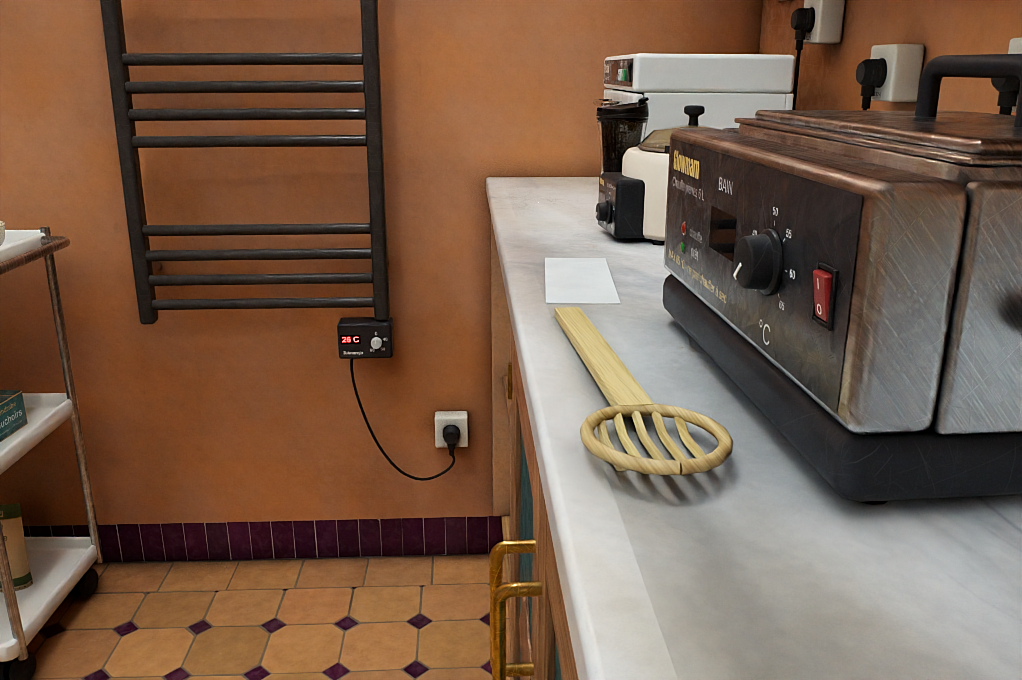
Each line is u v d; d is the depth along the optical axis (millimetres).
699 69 1282
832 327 412
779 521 416
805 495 441
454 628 1742
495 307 1793
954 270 378
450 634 1723
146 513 1932
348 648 1680
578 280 886
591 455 487
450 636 1717
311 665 1630
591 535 403
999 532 405
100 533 1941
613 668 313
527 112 1719
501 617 635
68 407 1702
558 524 420
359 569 1948
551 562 556
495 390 1848
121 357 1821
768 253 472
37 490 1901
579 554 387
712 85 1289
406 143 1724
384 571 1940
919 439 406
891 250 371
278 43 1653
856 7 1280
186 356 1829
